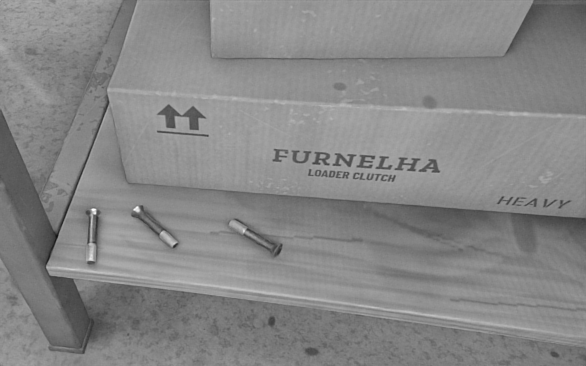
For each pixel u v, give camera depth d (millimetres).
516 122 478
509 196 550
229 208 577
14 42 1070
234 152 539
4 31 1089
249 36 498
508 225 562
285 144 523
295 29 491
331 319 719
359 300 512
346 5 471
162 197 586
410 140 503
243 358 688
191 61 518
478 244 549
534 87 490
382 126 494
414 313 505
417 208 576
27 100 973
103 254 544
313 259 539
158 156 557
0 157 430
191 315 723
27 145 908
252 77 504
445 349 696
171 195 588
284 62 516
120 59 520
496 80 496
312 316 721
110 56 733
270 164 547
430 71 505
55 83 1000
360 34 494
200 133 524
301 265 535
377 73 505
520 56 515
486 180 535
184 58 520
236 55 515
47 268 538
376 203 580
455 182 541
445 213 572
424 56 512
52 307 601
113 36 759
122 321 719
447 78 499
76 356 691
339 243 550
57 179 606
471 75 501
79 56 1046
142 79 503
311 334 707
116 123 527
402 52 509
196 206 579
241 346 697
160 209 577
